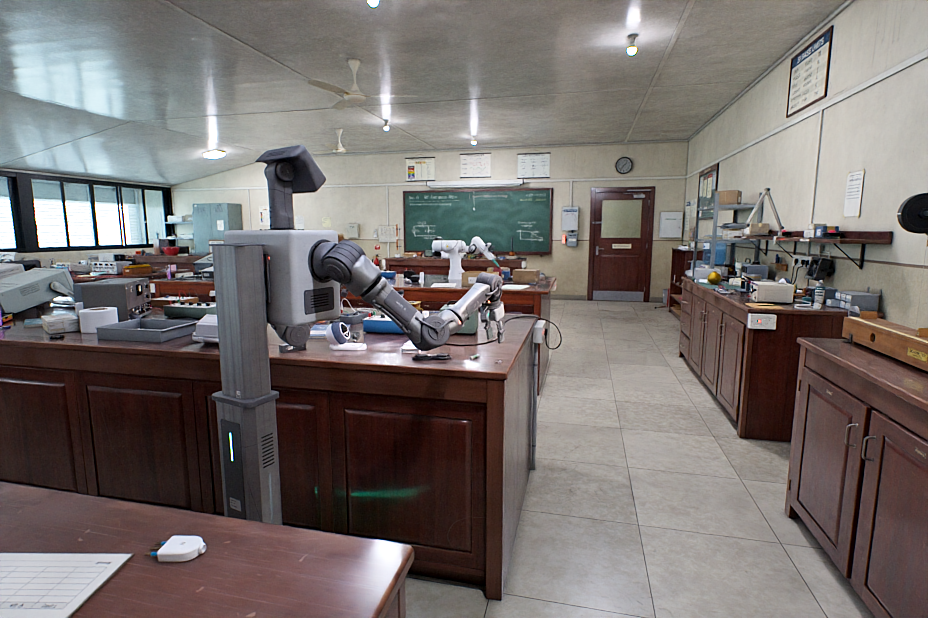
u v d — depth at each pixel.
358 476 1.982
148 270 5.858
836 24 3.778
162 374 2.119
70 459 2.343
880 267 3.116
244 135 8.636
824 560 2.117
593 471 2.901
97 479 2.328
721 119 6.932
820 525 2.091
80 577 0.716
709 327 4.190
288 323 1.412
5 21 3.916
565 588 1.955
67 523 0.854
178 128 8.033
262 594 0.686
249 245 1.340
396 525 1.972
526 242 10.013
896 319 2.941
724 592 1.932
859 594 1.788
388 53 4.643
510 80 5.489
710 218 7.247
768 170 5.083
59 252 9.381
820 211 3.933
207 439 2.135
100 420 2.263
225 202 11.547
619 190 9.469
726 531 2.322
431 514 1.928
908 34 2.919
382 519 1.984
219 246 1.351
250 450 1.389
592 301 9.777
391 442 1.926
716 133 7.175
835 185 3.711
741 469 2.921
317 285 1.460
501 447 1.798
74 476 2.356
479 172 10.062
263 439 1.408
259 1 3.583
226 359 1.399
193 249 11.904
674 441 3.309
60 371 2.280
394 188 10.534
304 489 2.052
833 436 2.005
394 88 5.790
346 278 1.405
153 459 2.221
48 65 4.960
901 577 1.562
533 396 2.859
